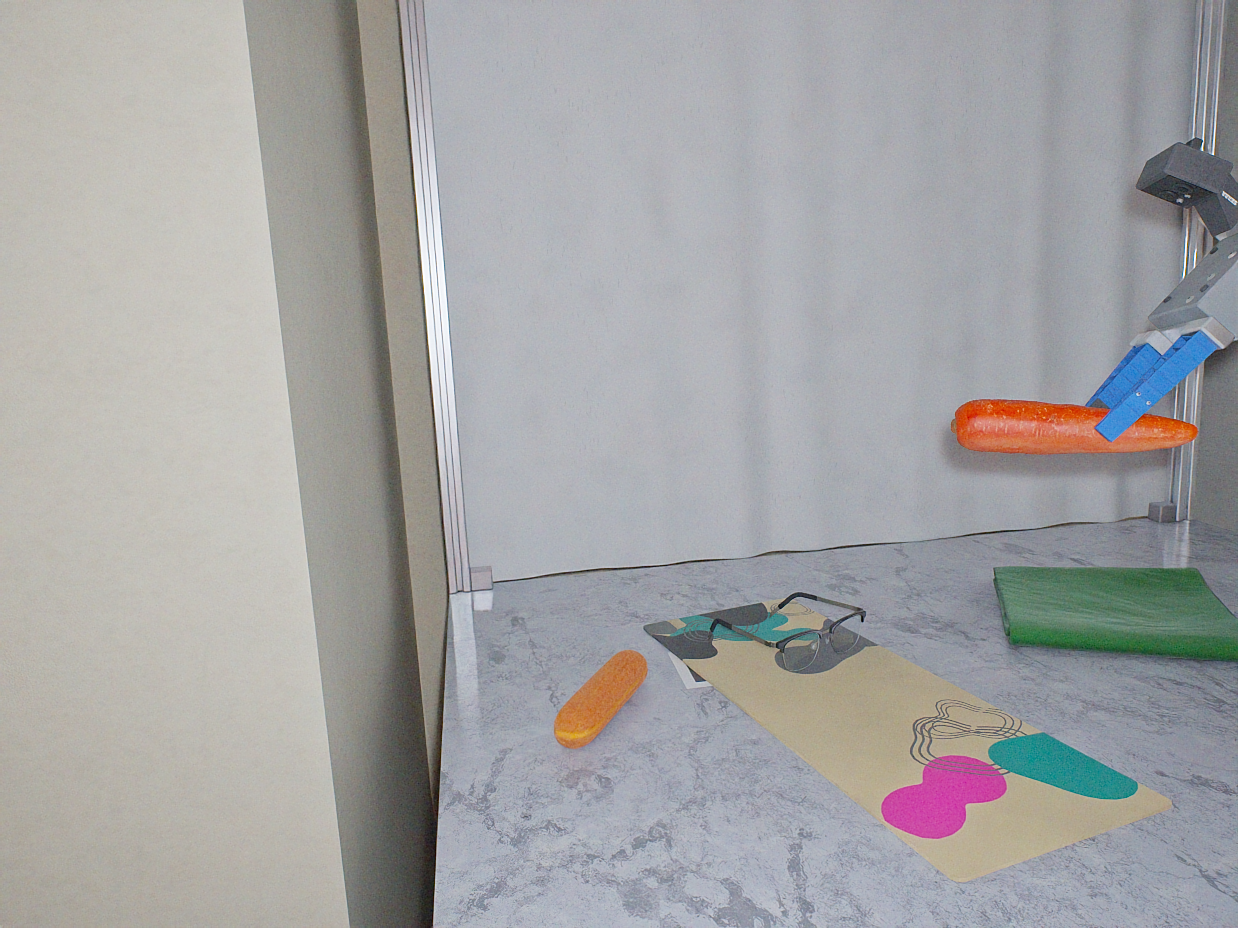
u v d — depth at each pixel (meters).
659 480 1.285
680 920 0.560
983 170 1.297
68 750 0.654
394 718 1.093
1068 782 0.686
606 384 1.253
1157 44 1.312
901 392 1.322
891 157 1.261
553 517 1.278
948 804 0.665
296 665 0.670
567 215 1.207
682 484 1.299
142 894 0.681
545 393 1.246
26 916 0.670
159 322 0.615
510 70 1.165
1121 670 0.884
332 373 0.831
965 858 0.602
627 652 0.894
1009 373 1.357
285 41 0.725
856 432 1.330
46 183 0.589
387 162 1.320
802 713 0.819
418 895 1.205
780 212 1.255
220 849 0.685
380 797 0.930
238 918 0.697
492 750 0.785
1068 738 0.759
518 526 1.261
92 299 0.605
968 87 1.271
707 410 1.281
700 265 1.243
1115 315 1.362
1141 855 0.601
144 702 0.657
